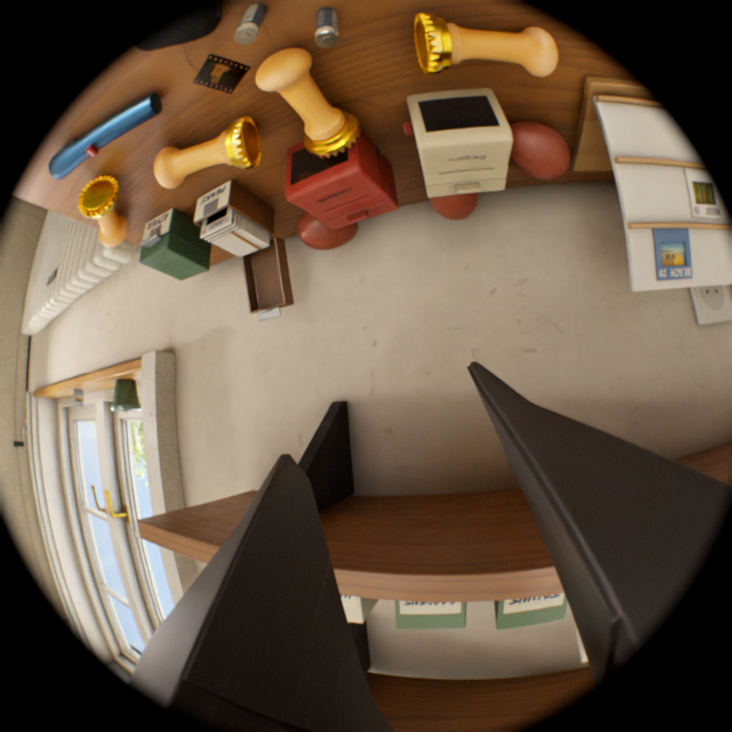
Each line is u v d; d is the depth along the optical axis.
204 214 0.344
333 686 0.059
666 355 0.312
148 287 0.644
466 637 0.359
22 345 1.000
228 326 0.539
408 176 0.369
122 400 0.642
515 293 0.392
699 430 0.281
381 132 0.292
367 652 0.393
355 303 0.463
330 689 0.057
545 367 0.372
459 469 0.395
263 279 0.449
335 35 0.138
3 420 0.863
